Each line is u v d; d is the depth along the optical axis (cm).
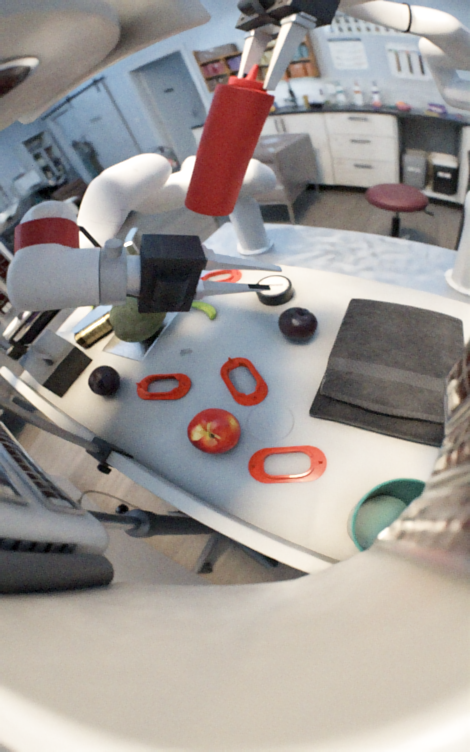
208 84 186.7
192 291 33.7
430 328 38.2
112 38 7.2
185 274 30.6
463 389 17.0
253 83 15.4
